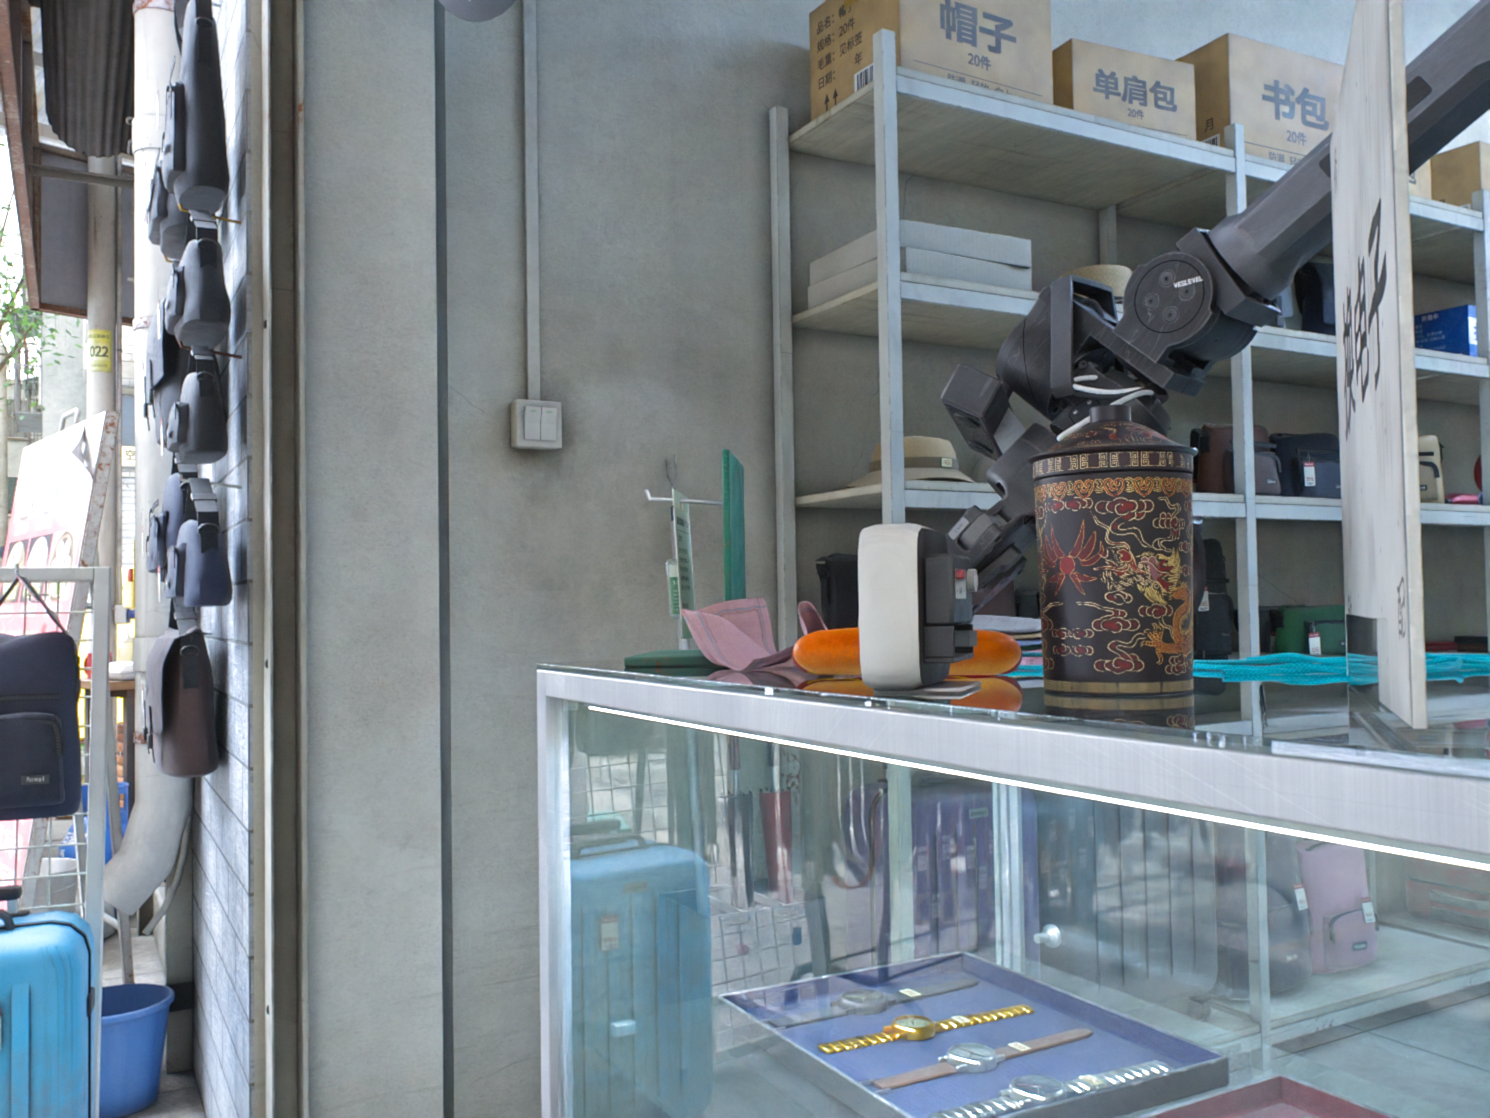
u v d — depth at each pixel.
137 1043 2.443
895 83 2.191
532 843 2.238
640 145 2.397
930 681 0.652
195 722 2.084
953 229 2.287
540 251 2.287
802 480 2.554
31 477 2.927
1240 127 2.650
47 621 2.575
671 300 2.418
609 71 2.370
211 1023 2.344
